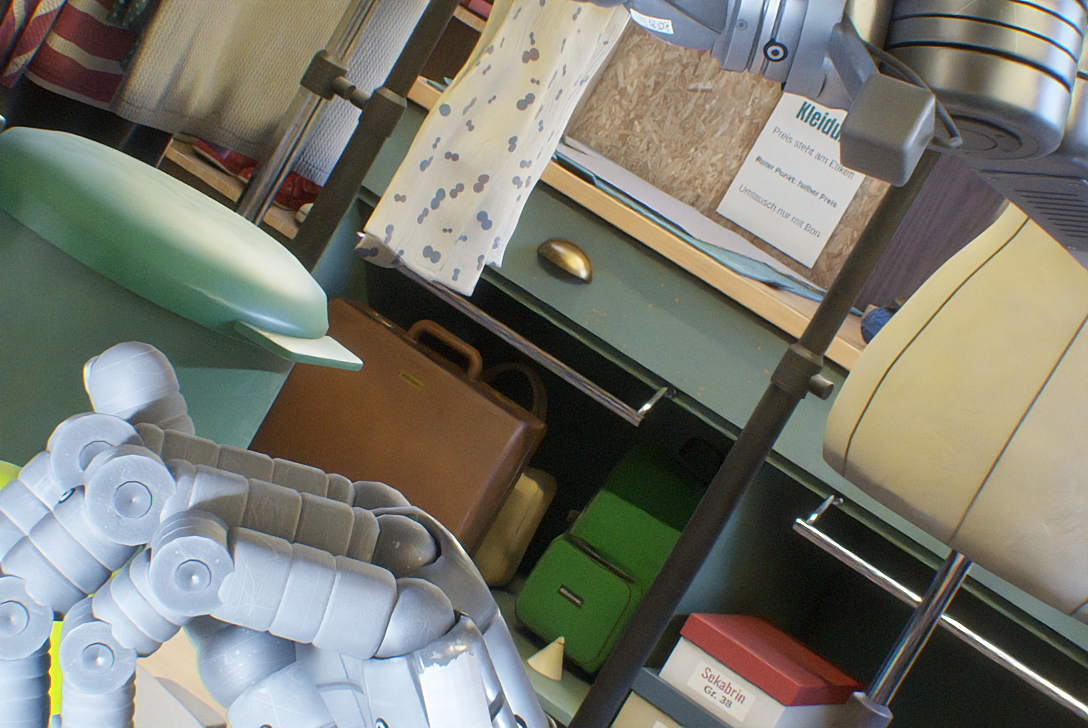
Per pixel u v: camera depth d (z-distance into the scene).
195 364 1.321
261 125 3.021
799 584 4.661
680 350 4.277
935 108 0.943
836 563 4.745
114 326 1.305
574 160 4.485
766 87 4.941
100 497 0.482
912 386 2.555
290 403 4.631
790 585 4.631
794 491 4.430
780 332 4.212
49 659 0.488
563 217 4.383
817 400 4.176
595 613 4.504
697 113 4.991
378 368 4.573
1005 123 0.979
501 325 4.353
